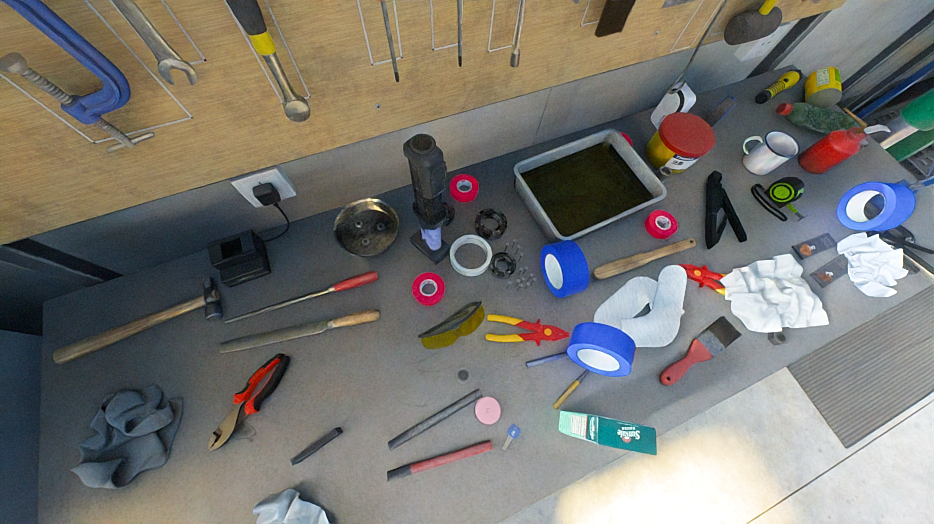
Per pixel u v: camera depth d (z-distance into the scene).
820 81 0.955
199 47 0.389
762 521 1.313
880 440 1.445
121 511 0.557
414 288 0.709
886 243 0.802
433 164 0.444
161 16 0.352
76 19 0.328
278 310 0.698
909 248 0.824
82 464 0.544
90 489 0.566
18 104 0.367
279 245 0.754
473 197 0.813
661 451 1.394
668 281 0.757
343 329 0.689
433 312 0.710
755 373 0.690
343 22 0.427
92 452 0.580
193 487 0.575
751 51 0.859
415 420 0.630
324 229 0.774
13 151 0.405
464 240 0.757
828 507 1.340
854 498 1.356
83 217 0.522
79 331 0.664
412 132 0.881
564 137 0.910
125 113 0.419
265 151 0.550
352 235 0.758
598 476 1.350
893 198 0.740
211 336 0.672
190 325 0.678
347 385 0.648
